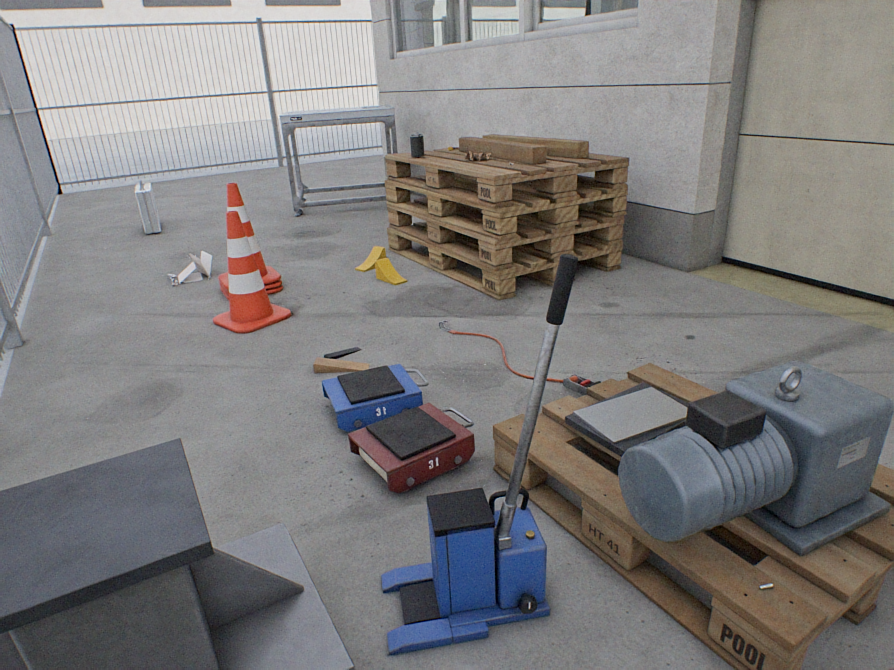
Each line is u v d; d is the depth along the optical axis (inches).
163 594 32.04
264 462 65.70
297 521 56.43
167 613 32.56
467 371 83.56
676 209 117.22
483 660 41.79
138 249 162.00
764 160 109.94
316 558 51.84
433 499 43.97
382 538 53.74
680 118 111.10
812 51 97.64
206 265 134.97
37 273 145.11
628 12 120.54
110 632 31.20
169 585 32.04
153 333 103.39
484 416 72.24
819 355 82.23
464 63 168.14
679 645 41.94
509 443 58.01
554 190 107.68
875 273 97.85
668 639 42.45
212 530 55.81
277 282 120.46
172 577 31.97
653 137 117.67
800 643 35.80
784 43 101.28
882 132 91.68
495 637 43.50
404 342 94.00
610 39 120.73
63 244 173.67
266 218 191.06
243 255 100.82
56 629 29.62
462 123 176.83
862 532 43.34
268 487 61.51
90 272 142.97
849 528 43.15
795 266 109.83
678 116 111.37
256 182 268.48
